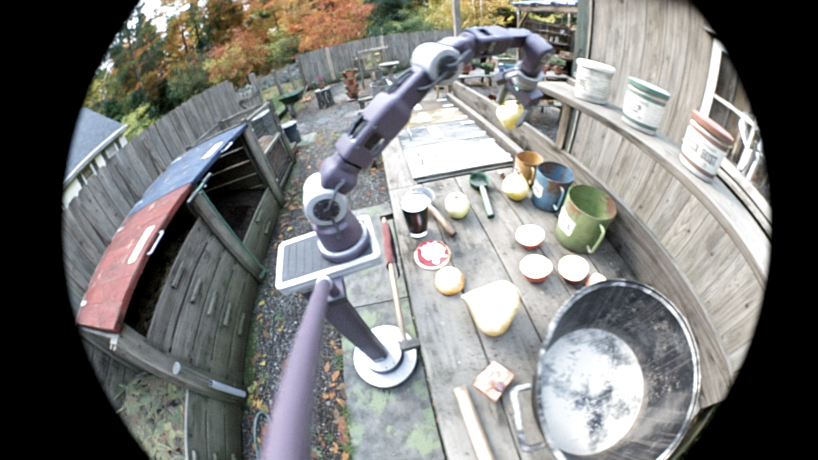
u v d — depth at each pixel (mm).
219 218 1295
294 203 2383
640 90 289
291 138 3550
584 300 374
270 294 1585
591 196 589
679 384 197
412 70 362
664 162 270
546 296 521
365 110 386
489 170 940
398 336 1262
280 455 65
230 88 2948
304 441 83
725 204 168
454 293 549
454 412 370
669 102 641
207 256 1138
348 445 862
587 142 1370
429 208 741
